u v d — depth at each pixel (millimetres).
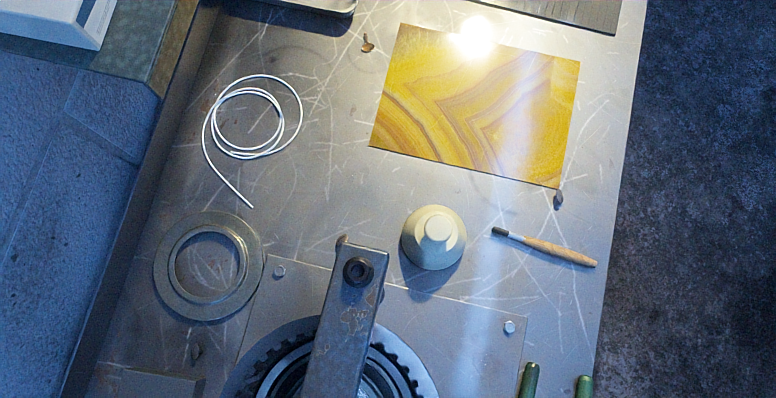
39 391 642
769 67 1797
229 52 825
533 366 701
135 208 729
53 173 578
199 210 769
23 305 579
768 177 1711
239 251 743
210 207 770
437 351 713
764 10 1845
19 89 505
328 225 764
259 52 825
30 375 618
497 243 758
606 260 752
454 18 837
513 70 815
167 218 767
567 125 795
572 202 771
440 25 835
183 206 771
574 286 744
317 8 805
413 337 717
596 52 824
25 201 550
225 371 720
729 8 1847
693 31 1827
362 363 412
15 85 499
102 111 638
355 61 821
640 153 1730
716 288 1632
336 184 778
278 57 823
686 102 1769
